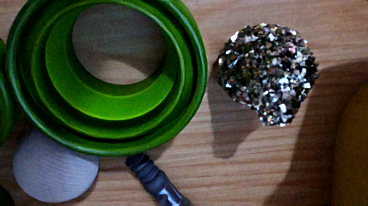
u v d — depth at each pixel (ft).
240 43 0.834
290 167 1.127
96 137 0.848
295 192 1.171
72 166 0.887
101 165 1.098
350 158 0.929
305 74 0.730
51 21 0.698
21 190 1.127
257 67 0.766
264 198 1.177
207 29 0.930
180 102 0.803
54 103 0.788
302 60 0.730
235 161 1.110
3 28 0.910
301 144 1.092
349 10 0.923
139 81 0.985
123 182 1.128
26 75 0.776
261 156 1.106
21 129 1.035
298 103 0.715
